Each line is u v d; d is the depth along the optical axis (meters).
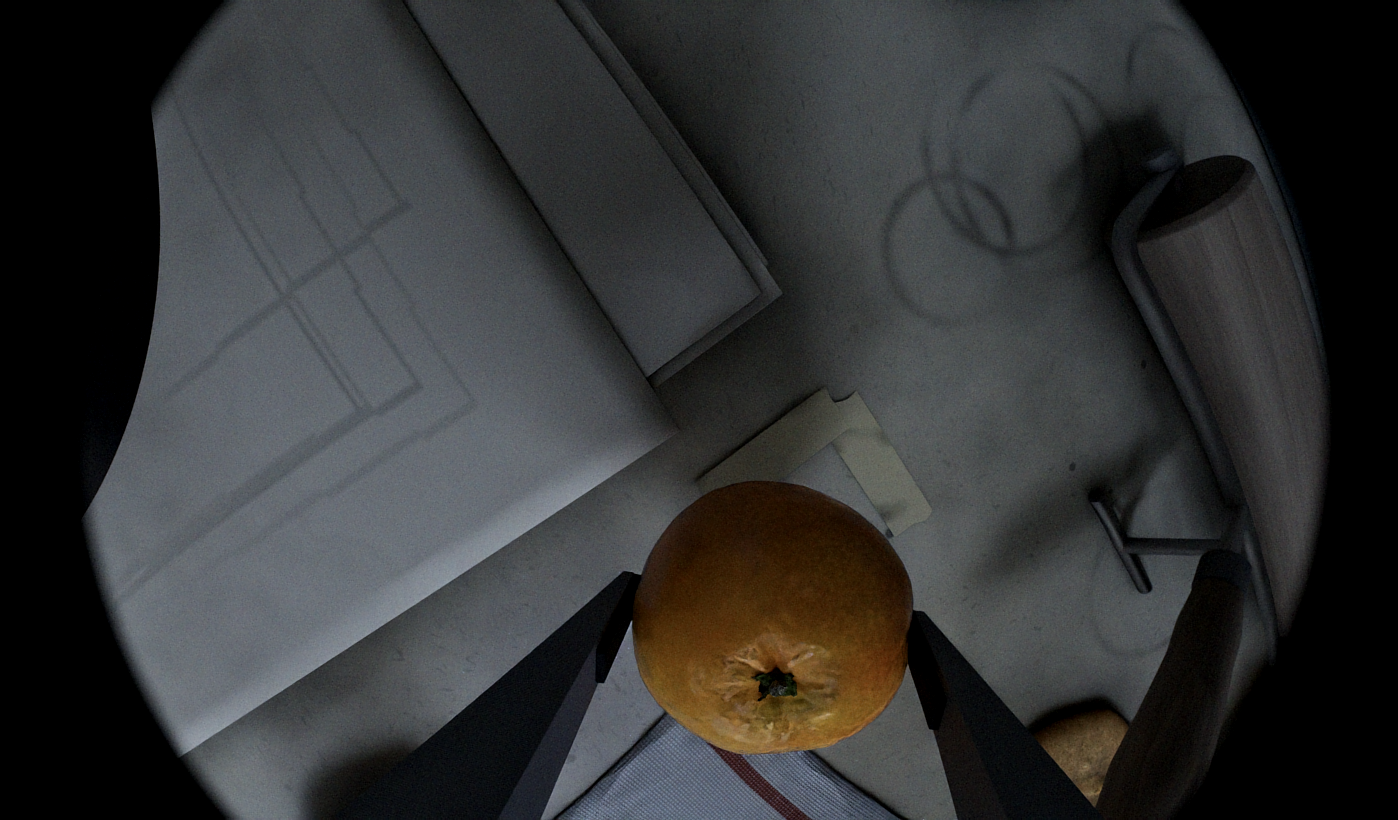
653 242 0.160
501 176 0.150
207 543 0.145
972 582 0.212
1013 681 0.222
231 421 0.144
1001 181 0.196
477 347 0.154
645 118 0.159
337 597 0.154
